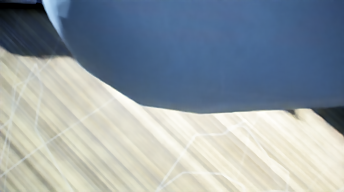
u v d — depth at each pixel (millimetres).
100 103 132
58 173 121
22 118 127
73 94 132
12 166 121
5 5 141
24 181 119
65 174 122
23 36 138
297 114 138
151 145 128
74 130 127
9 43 136
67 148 125
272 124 136
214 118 134
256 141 133
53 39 138
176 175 125
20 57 134
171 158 127
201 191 124
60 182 121
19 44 136
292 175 130
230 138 132
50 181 120
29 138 124
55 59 136
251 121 135
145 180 124
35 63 134
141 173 124
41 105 129
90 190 121
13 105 128
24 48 136
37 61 135
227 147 131
